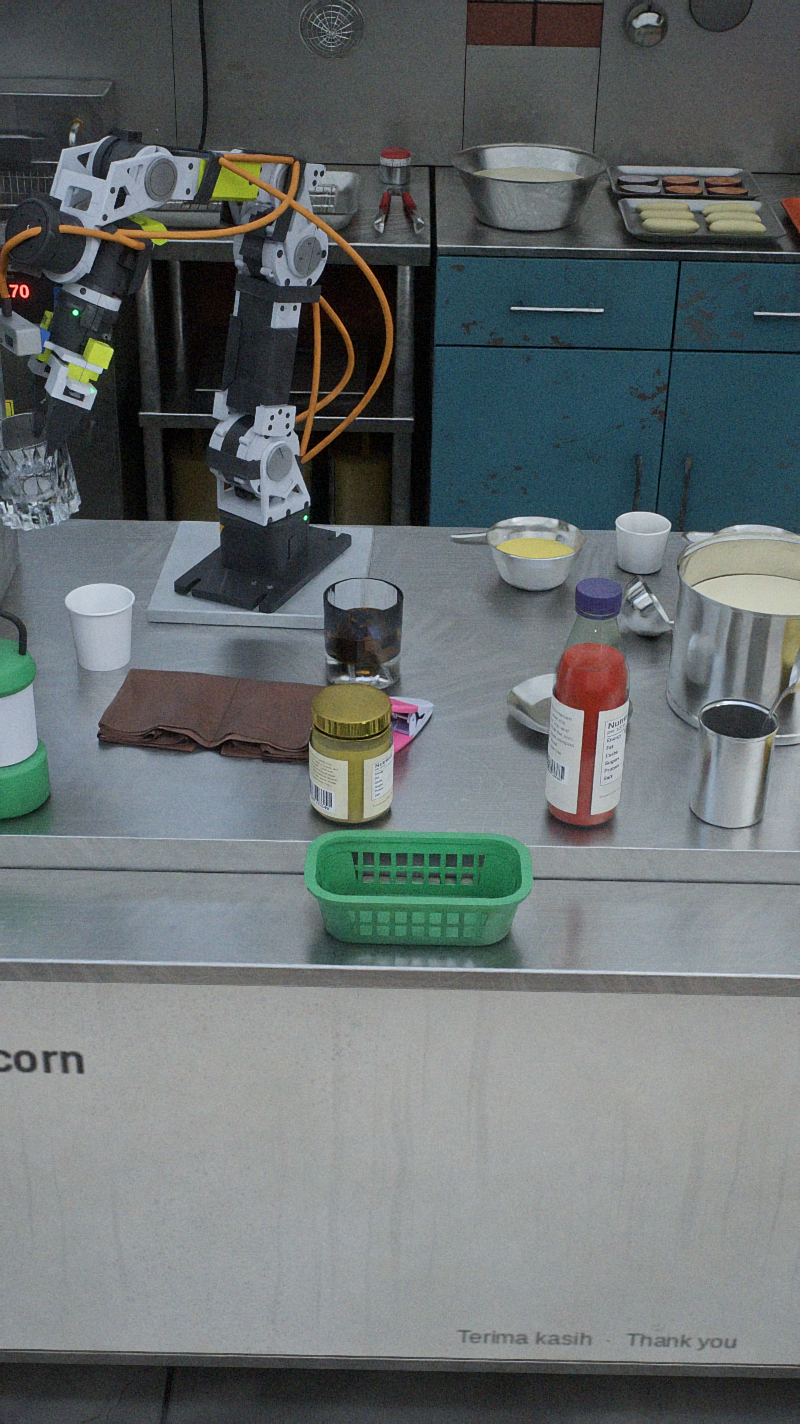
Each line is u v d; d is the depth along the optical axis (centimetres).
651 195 356.9
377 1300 205.6
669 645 205.0
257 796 177.1
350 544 221.6
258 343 200.7
